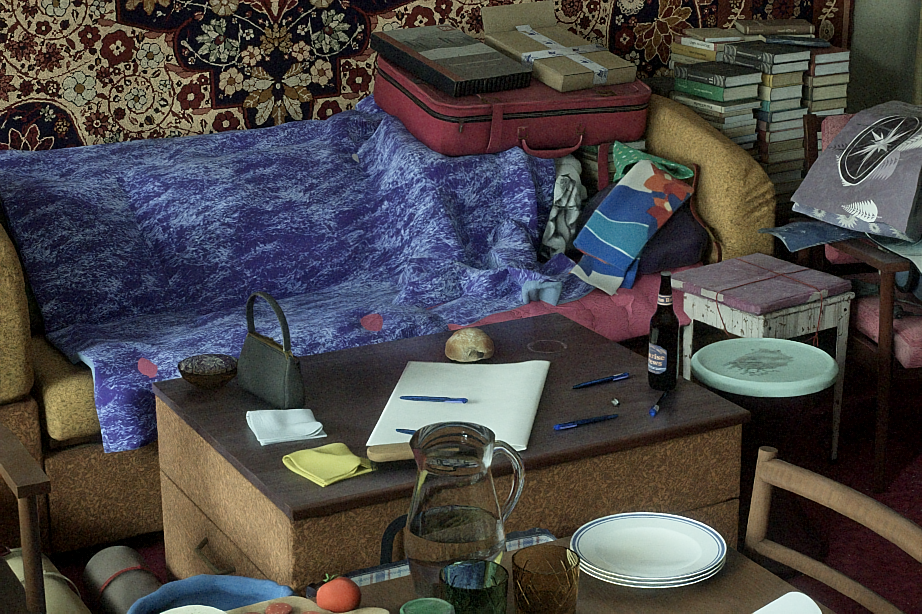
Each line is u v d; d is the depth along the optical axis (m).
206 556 3.548
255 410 3.533
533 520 3.348
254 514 3.259
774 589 2.159
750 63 4.973
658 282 4.512
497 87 4.581
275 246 4.328
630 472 3.428
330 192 4.468
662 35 5.352
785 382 3.753
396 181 4.507
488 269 4.493
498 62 4.655
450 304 4.287
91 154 4.391
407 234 4.459
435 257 4.375
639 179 4.538
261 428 3.422
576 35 4.930
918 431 4.704
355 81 4.921
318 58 4.847
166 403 3.622
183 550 3.678
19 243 4.122
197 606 2.028
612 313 4.388
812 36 5.245
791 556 2.231
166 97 4.679
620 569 2.161
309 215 4.400
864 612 3.737
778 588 2.161
